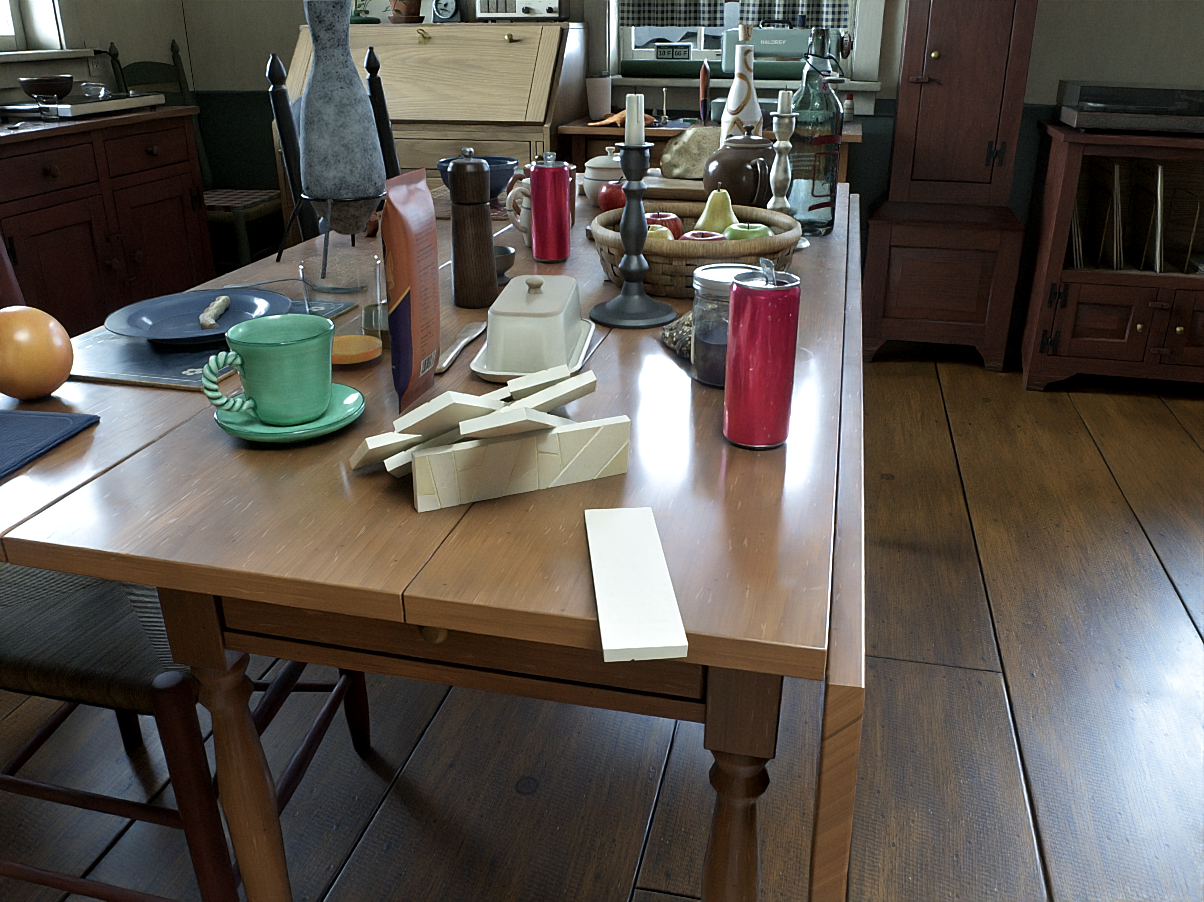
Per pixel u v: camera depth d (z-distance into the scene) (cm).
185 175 313.2
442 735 158.0
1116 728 158.5
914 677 171.8
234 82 373.1
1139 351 292.4
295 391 77.2
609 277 125.1
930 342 351.8
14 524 65.6
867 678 171.7
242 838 87.1
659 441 78.6
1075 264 291.1
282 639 76.5
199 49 370.9
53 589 114.9
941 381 312.8
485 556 61.8
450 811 142.6
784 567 60.6
